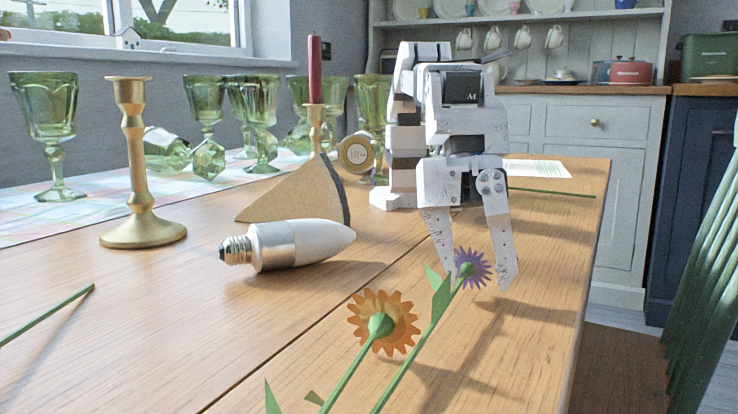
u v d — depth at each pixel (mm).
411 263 499
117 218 662
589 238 579
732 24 2234
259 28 2202
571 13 2305
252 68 1951
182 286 442
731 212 784
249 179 918
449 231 408
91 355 331
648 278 2156
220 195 796
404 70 568
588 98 2128
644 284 2336
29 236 579
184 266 490
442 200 405
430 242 564
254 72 1964
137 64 1493
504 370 314
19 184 1231
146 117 1540
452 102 425
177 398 286
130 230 552
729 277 682
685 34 2134
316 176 590
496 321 378
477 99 424
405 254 532
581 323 386
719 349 646
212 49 2016
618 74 2076
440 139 423
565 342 348
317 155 584
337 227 490
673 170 1927
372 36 2709
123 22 1652
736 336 1933
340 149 974
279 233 462
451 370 314
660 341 980
